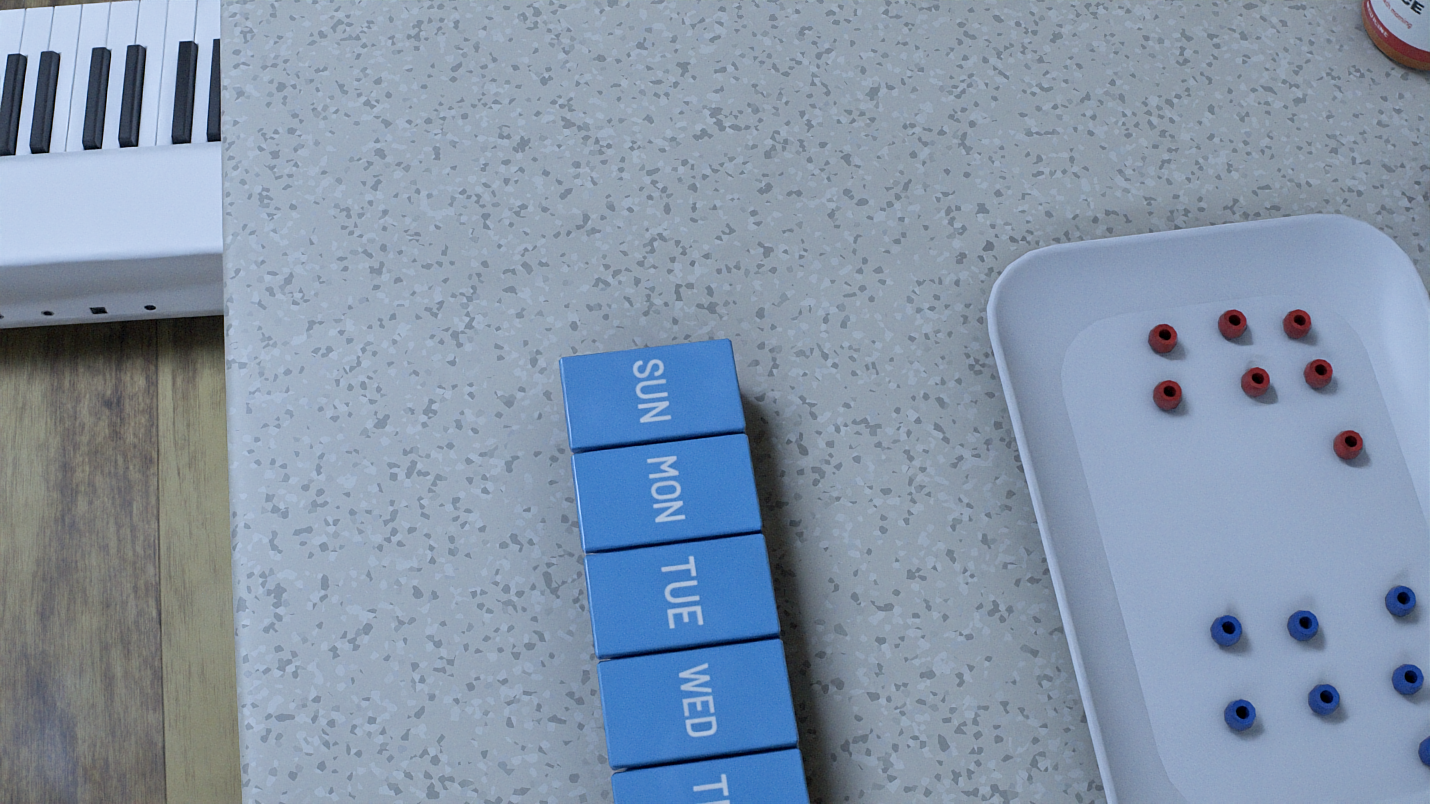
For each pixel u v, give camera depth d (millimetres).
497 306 541
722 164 567
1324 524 515
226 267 545
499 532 509
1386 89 591
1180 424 527
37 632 1276
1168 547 510
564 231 554
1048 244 558
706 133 572
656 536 482
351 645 492
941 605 504
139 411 1358
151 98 1352
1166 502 516
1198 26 599
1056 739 488
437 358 533
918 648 498
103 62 1352
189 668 1270
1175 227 563
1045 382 530
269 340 533
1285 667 495
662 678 464
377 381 529
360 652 492
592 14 591
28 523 1314
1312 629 494
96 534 1312
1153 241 542
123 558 1305
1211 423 528
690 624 471
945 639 500
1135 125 580
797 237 556
